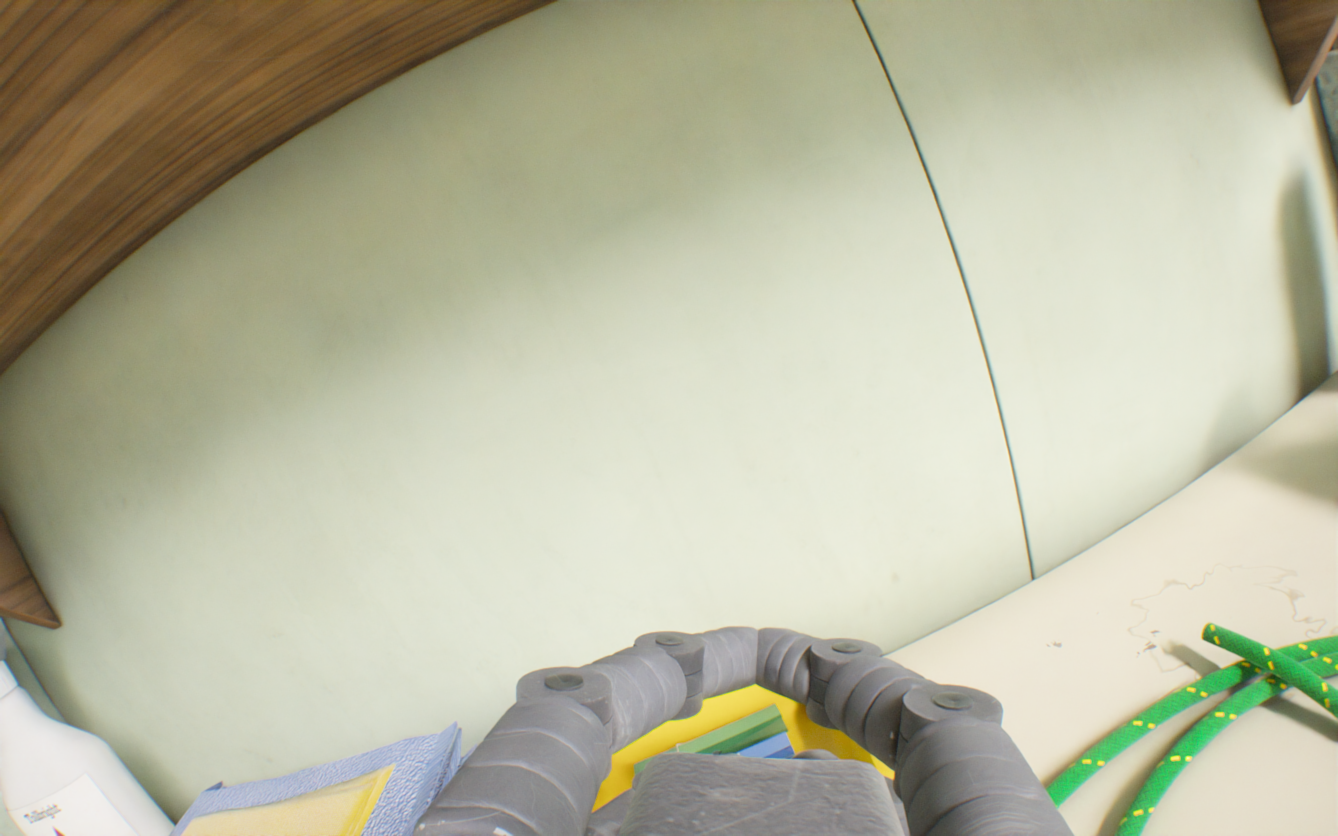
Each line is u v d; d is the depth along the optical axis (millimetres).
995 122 260
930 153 263
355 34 194
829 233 270
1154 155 264
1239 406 298
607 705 93
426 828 53
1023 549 308
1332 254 278
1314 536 197
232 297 263
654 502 293
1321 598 167
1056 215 270
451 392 278
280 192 254
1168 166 265
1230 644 172
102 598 296
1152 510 294
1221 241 275
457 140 254
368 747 321
